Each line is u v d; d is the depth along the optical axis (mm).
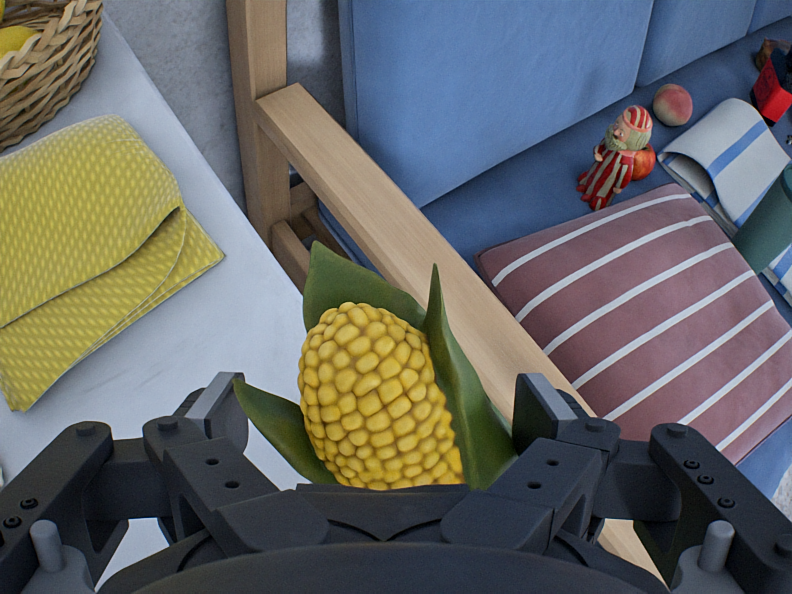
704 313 648
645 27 836
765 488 662
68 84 331
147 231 260
